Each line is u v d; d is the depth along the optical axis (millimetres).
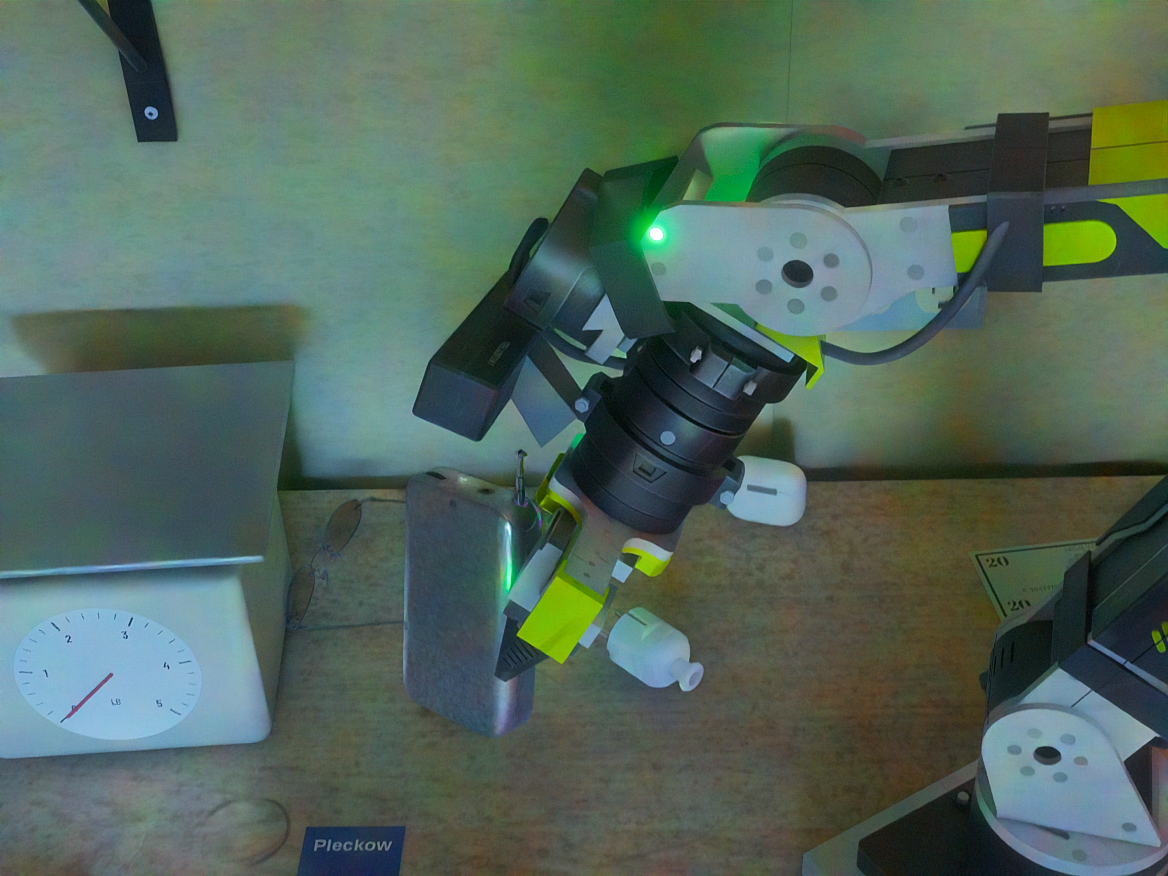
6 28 940
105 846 871
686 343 636
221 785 903
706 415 649
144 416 921
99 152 987
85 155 988
